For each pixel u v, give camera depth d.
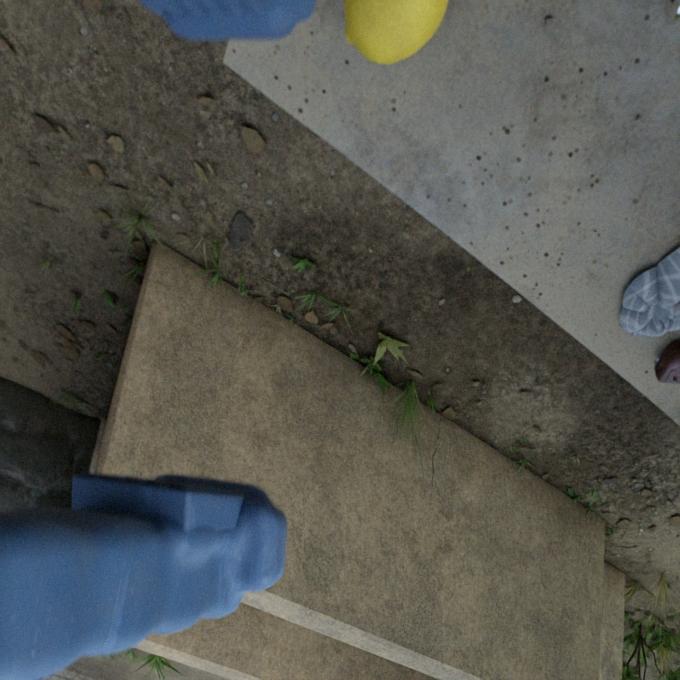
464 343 1.922
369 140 0.493
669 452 2.190
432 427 2.193
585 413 2.098
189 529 0.119
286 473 1.876
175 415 1.720
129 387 1.663
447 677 2.178
